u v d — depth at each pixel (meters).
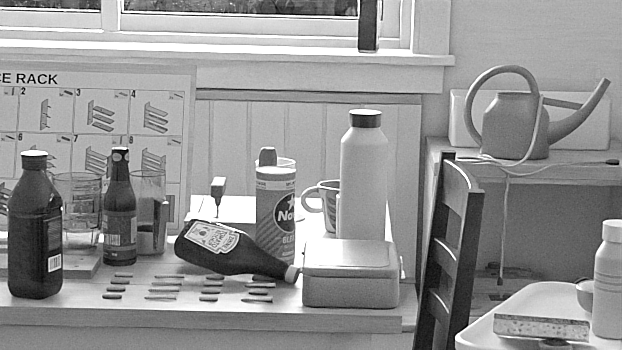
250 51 3.806
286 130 3.853
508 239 3.898
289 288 2.597
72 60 3.839
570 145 3.702
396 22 3.964
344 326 2.455
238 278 2.655
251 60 3.799
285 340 2.518
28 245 2.473
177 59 3.833
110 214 2.700
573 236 3.894
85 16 3.940
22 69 2.980
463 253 2.674
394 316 2.450
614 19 3.809
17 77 2.977
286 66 3.831
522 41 3.822
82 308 2.457
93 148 2.949
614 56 3.825
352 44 3.932
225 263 2.617
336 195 2.883
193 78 2.974
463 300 2.689
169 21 3.974
